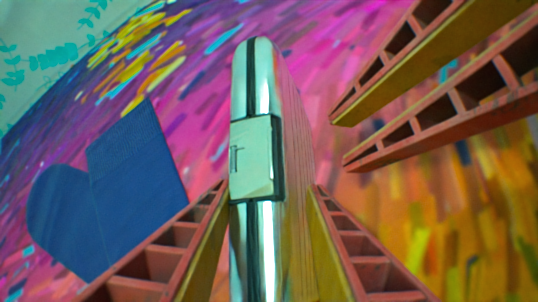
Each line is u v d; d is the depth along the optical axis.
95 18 0.268
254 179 0.089
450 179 0.141
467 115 0.055
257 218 0.085
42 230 0.214
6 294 0.207
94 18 0.267
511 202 0.126
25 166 0.258
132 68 0.250
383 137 0.076
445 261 0.128
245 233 0.084
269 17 0.220
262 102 0.098
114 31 0.289
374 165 0.085
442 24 0.059
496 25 0.060
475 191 0.135
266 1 0.229
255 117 0.096
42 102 0.290
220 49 0.222
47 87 0.294
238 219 0.086
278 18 0.217
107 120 0.235
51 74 0.285
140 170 0.200
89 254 0.189
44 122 0.273
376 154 0.078
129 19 0.287
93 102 0.252
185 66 0.227
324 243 0.068
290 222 0.087
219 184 0.100
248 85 0.102
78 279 0.187
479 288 0.118
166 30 0.255
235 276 0.080
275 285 0.077
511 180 0.130
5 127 0.295
